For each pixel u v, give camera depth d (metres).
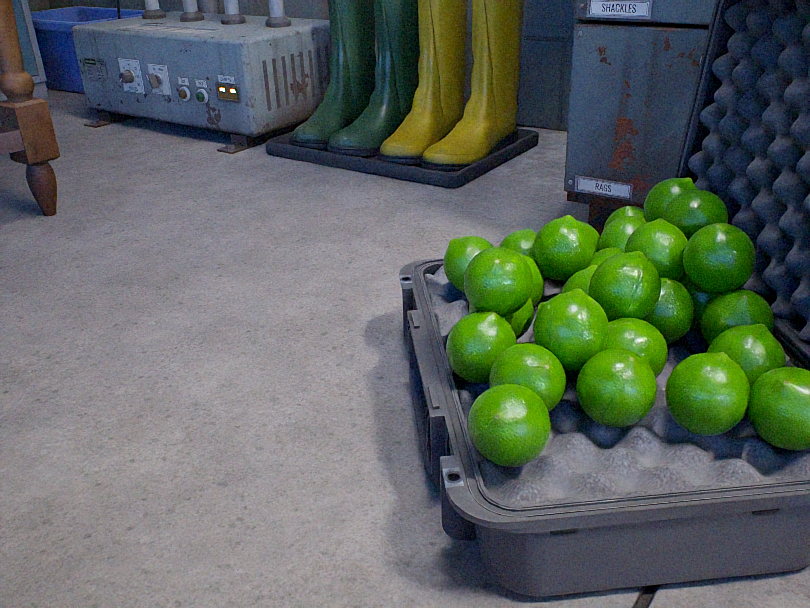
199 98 1.740
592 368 0.603
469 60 1.855
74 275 1.152
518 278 0.659
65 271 1.166
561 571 0.562
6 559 0.640
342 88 1.740
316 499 0.691
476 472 0.579
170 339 0.965
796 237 0.709
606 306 0.673
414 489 0.699
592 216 1.163
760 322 0.672
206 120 1.780
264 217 1.346
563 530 0.542
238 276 1.128
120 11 2.463
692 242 0.697
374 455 0.744
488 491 0.580
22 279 1.146
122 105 1.941
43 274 1.159
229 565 0.625
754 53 0.765
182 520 0.673
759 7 0.774
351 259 1.169
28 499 0.706
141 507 0.690
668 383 0.608
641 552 0.560
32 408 0.838
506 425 0.549
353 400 0.830
